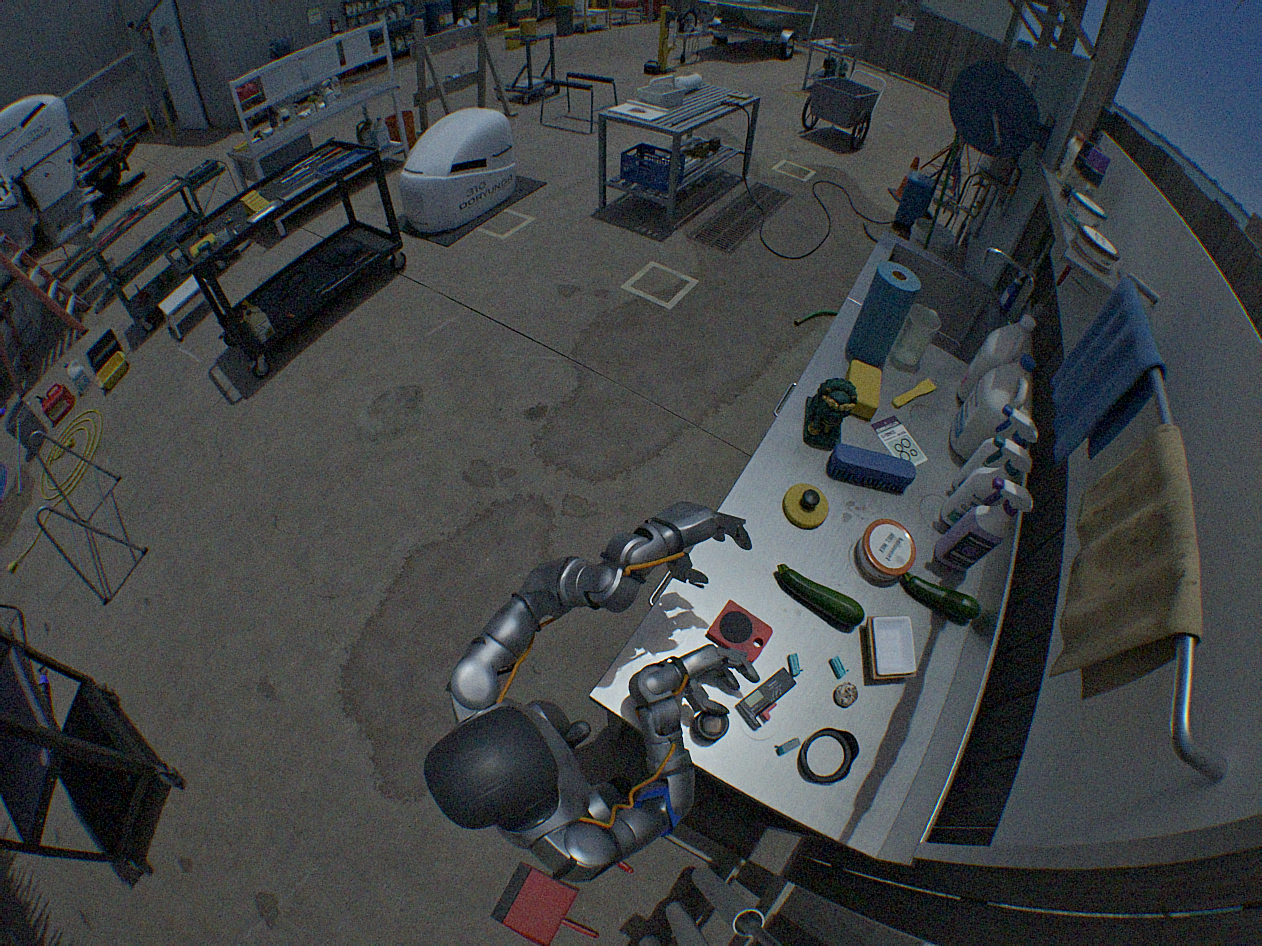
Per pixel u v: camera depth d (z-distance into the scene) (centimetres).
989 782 70.6
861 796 73.1
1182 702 20.2
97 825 87.9
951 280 169.9
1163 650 27.3
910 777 74.2
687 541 66.5
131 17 513.9
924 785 69.1
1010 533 92.7
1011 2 189.5
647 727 69.5
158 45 518.2
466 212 323.7
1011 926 37.9
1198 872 15.0
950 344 184.7
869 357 131.7
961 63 701.3
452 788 40.5
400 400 238.0
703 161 347.4
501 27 867.3
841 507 107.3
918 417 123.0
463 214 322.8
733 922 71.6
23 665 81.0
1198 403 39.7
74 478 200.4
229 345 259.4
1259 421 25.7
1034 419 140.3
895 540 97.1
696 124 274.7
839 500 108.2
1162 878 19.7
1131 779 27.3
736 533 72.8
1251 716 15.2
